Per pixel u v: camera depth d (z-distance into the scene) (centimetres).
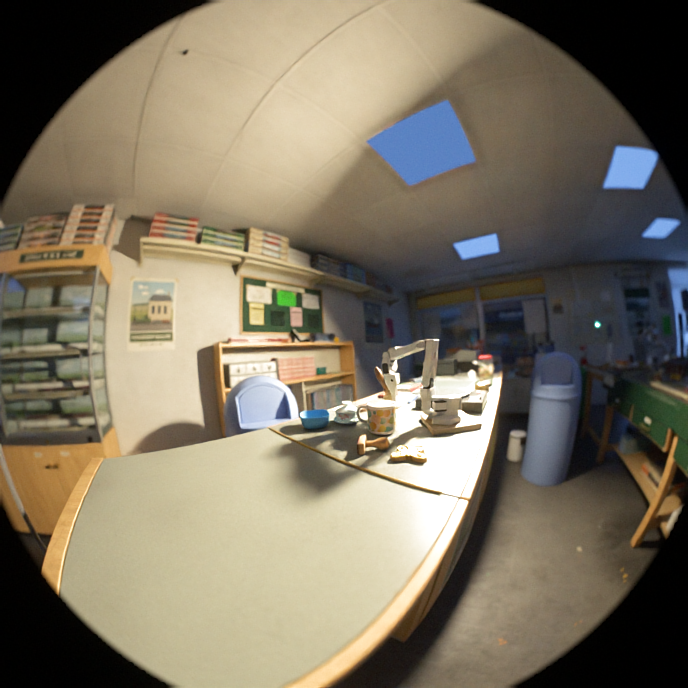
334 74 41.1
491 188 112.4
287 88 46.4
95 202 58.6
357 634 7.3
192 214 127.1
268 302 204.6
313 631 7.6
